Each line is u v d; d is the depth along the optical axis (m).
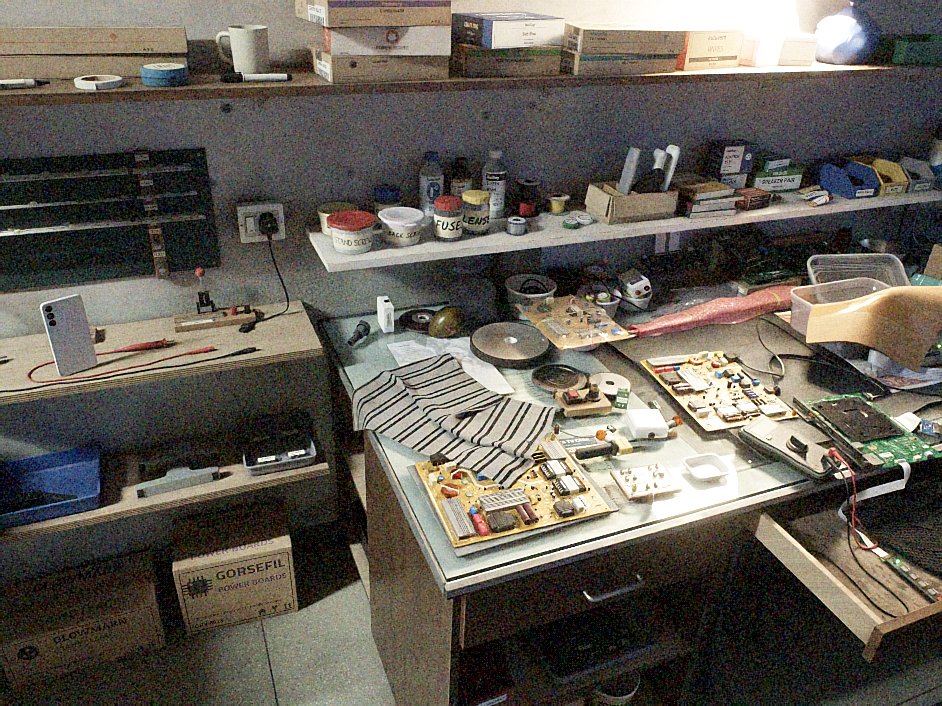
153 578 1.950
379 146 1.762
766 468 1.456
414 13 1.445
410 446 1.453
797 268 2.272
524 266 2.011
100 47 1.374
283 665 1.927
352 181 1.778
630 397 1.663
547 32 1.601
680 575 1.400
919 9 2.184
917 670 1.990
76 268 1.628
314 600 2.117
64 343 1.489
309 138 1.691
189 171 1.621
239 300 1.812
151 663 1.917
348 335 1.865
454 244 1.713
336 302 1.915
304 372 1.978
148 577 1.949
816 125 2.246
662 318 1.927
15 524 1.630
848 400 1.641
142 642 1.923
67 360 1.507
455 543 1.218
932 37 2.204
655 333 1.898
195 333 1.697
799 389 1.695
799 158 2.283
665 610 1.671
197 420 1.924
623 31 1.644
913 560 1.344
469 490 1.334
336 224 1.599
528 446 1.445
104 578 1.940
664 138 2.059
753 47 1.869
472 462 1.390
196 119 1.582
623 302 2.025
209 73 1.497
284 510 2.077
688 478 1.420
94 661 1.888
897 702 1.903
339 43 1.435
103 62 1.390
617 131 1.991
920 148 2.464
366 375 1.701
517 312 1.948
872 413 1.612
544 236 1.782
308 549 2.281
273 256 1.737
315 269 1.849
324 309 1.911
